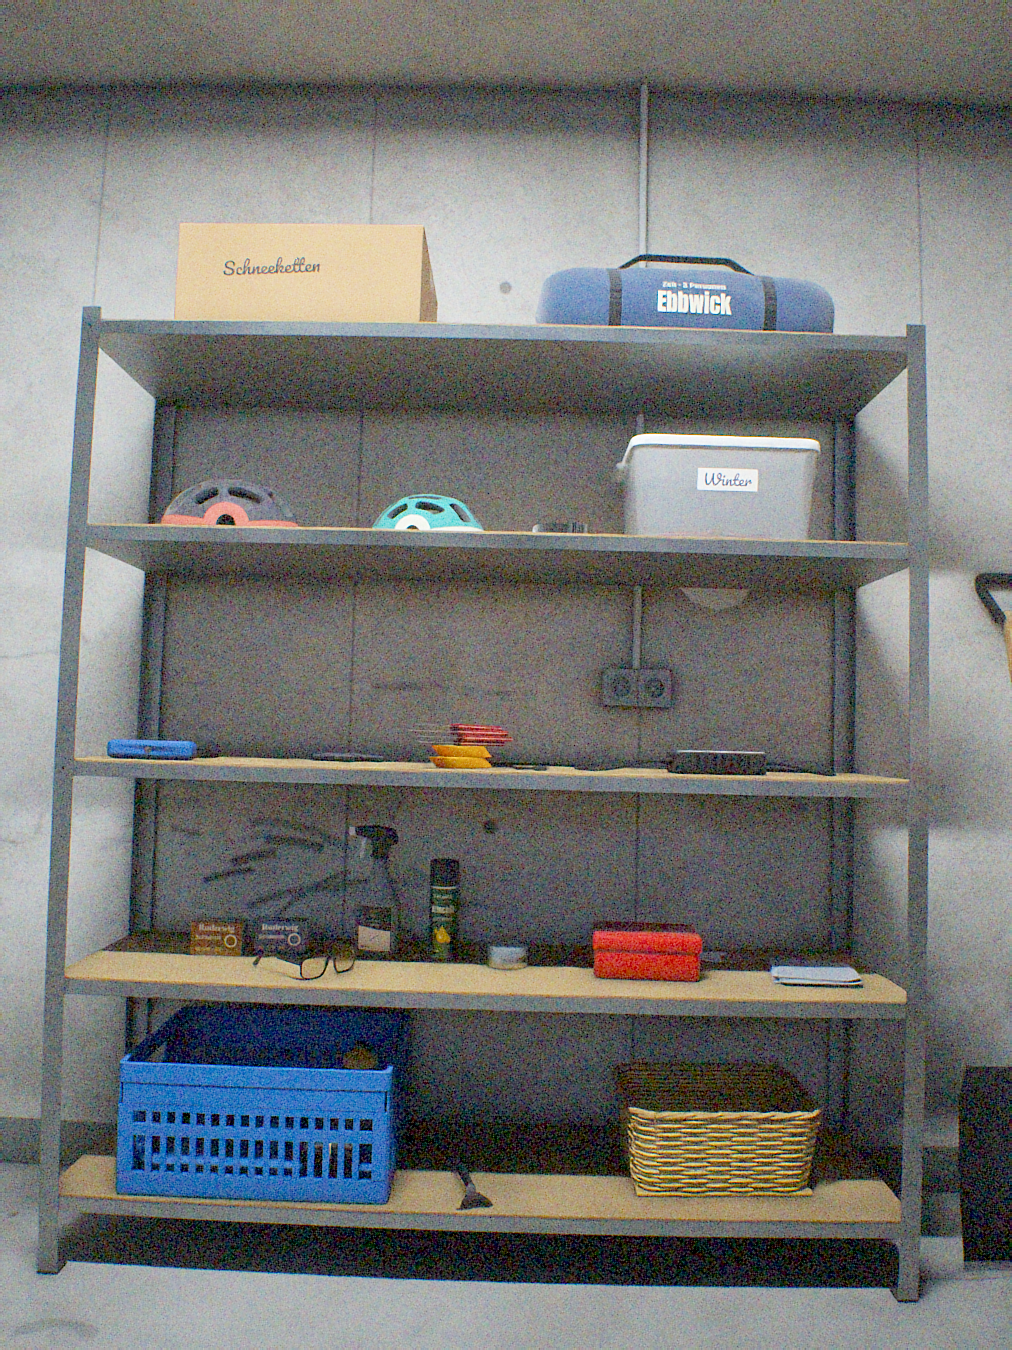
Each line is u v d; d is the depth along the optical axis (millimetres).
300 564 1849
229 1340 1410
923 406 1639
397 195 2081
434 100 2094
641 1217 1566
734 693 2009
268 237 1702
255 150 2090
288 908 1988
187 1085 1597
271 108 2096
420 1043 1970
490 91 2094
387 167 2085
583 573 1869
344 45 1972
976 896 1980
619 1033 1968
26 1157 1960
